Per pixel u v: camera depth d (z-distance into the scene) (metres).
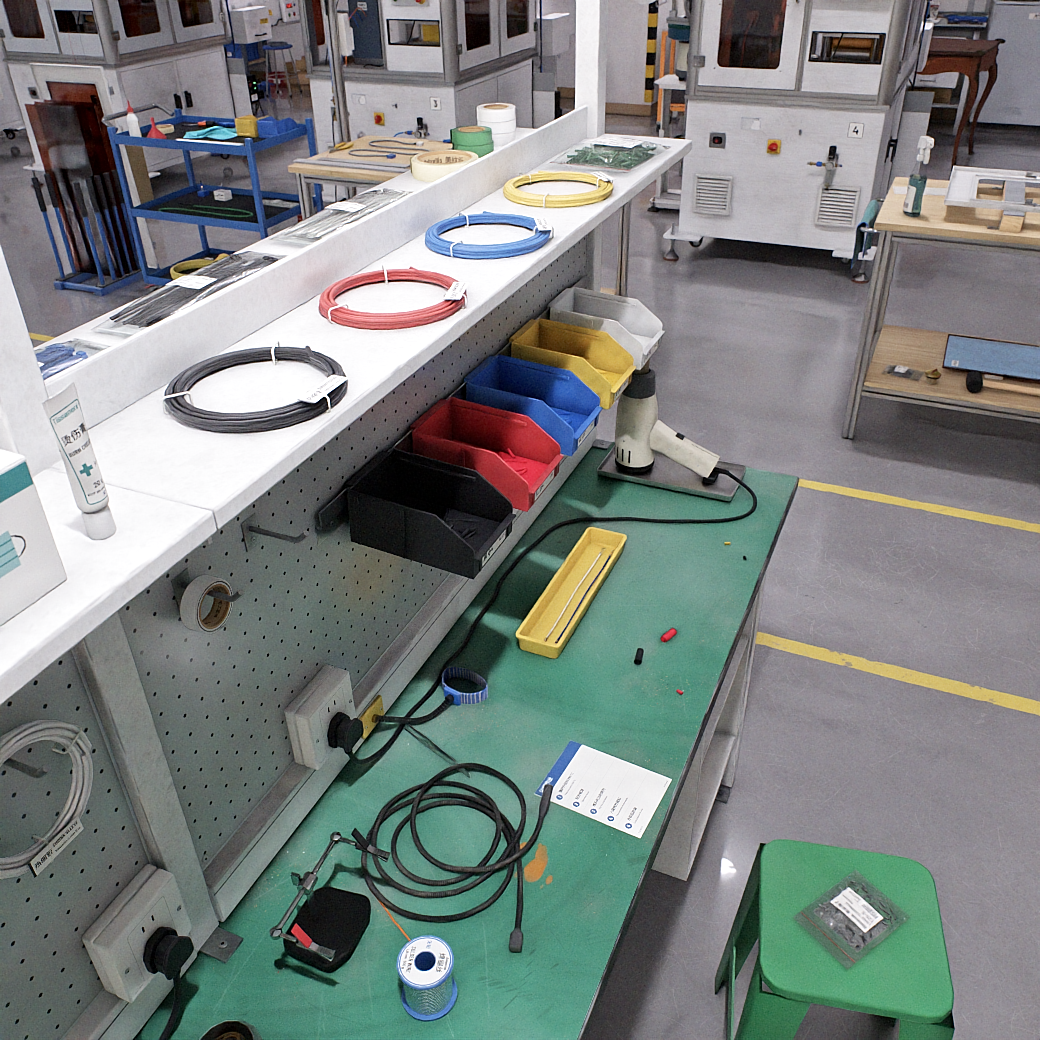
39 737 0.713
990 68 6.823
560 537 1.632
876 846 2.047
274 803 1.085
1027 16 7.224
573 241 1.152
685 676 1.339
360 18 5.645
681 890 1.967
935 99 7.852
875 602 2.738
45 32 6.239
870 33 4.368
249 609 0.979
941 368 3.487
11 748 0.690
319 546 1.076
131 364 0.768
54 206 4.946
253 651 1.001
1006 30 7.321
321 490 1.056
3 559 0.535
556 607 1.469
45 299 4.963
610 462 1.827
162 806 0.897
